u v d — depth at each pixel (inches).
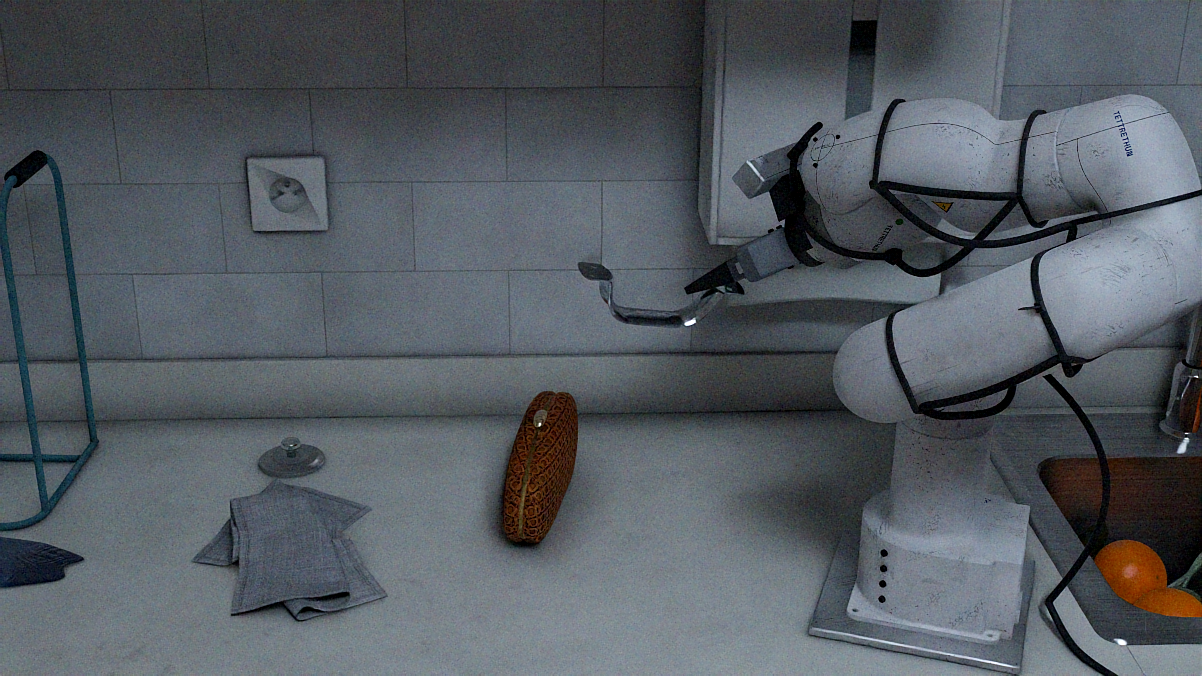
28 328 64.33
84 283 63.65
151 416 65.87
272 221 62.50
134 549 56.17
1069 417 66.56
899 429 50.55
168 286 63.88
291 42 60.08
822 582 54.46
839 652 50.53
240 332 64.85
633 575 54.79
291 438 62.18
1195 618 52.37
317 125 61.45
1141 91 62.50
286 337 65.04
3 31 59.38
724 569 55.21
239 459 62.71
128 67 60.17
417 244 63.66
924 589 50.53
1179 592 59.17
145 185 62.10
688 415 66.79
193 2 59.28
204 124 61.21
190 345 64.98
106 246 63.06
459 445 64.01
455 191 62.82
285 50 60.19
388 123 61.55
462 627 51.70
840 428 65.74
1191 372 63.70
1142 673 49.58
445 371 65.68
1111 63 61.97
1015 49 61.55
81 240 62.90
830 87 57.49
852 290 63.37
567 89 61.34
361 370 65.47
